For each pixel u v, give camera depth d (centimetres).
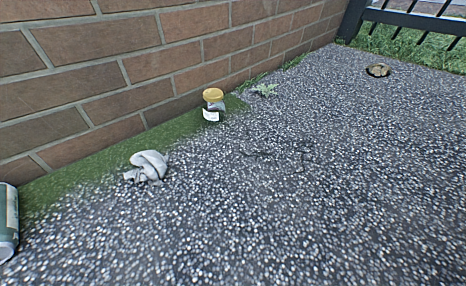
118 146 57.0
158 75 55.0
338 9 104.7
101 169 51.4
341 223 43.5
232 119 67.4
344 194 48.4
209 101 58.6
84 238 40.3
